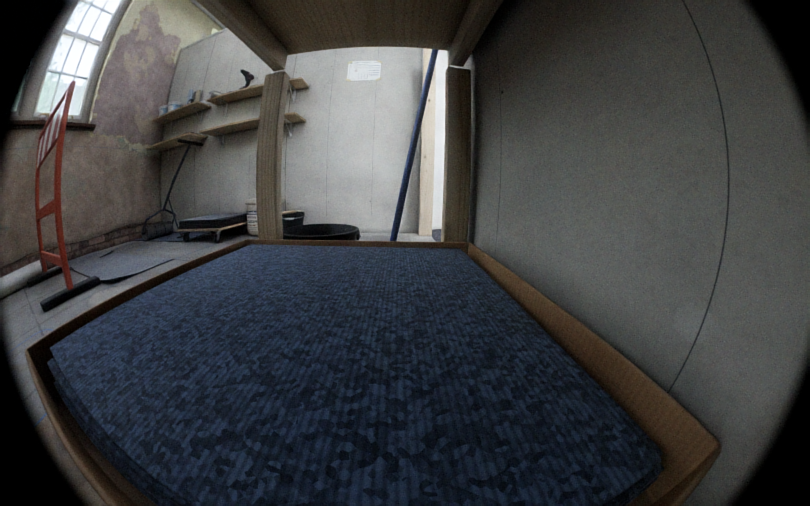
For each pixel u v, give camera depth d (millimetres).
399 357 164
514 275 319
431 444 91
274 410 100
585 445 71
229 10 208
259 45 354
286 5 293
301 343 169
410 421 106
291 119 1700
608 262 181
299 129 1824
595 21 127
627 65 115
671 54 64
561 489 52
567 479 56
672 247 107
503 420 102
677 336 91
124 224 1260
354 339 183
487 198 513
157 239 1469
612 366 127
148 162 1507
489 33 398
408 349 174
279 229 584
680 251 99
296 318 206
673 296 102
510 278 329
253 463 63
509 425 98
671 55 65
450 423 104
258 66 1632
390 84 1794
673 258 105
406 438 95
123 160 1127
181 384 91
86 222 739
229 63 1573
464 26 372
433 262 412
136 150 1282
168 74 1380
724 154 50
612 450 61
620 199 163
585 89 183
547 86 252
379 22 408
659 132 106
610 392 120
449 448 88
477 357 163
